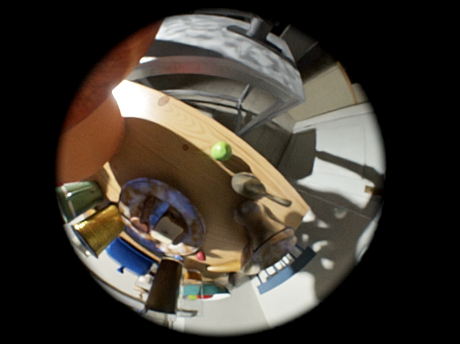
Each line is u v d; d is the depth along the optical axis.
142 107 0.094
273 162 0.971
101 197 0.092
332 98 0.282
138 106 0.091
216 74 0.137
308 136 0.672
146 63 0.069
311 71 0.325
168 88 0.642
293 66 0.109
